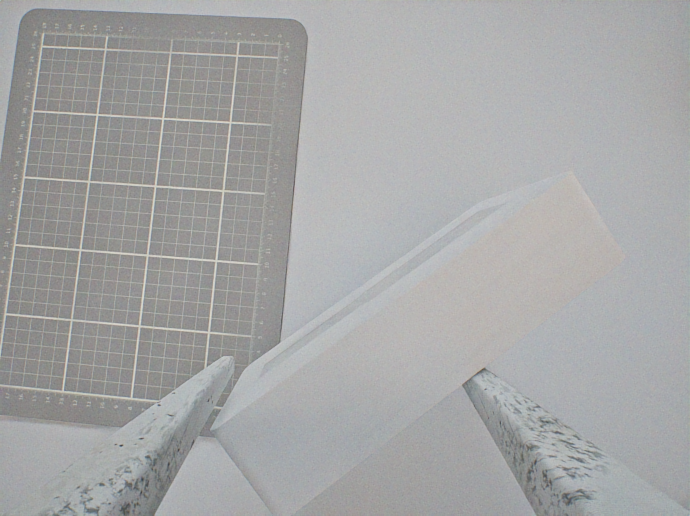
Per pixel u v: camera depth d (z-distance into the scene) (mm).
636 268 238
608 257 123
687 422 231
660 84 245
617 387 234
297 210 252
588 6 251
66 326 252
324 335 132
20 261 257
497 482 234
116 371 248
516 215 120
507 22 253
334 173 252
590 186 243
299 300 248
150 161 257
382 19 258
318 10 261
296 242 251
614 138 244
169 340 248
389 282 146
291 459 111
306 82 258
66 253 256
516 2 254
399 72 255
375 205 250
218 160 254
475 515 233
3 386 252
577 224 122
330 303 247
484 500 234
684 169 241
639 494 66
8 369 252
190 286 250
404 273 143
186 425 96
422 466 237
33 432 252
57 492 67
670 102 244
